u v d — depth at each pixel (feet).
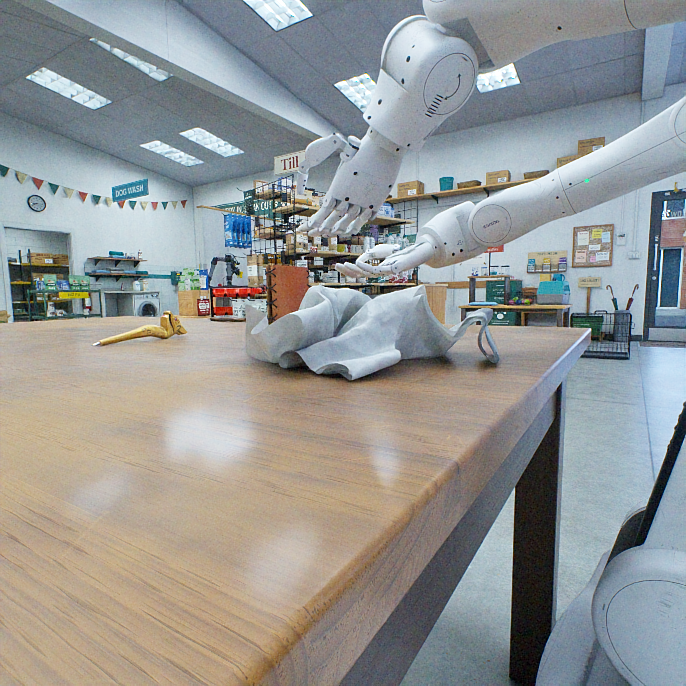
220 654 0.302
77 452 0.700
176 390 1.147
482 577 4.032
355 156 1.766
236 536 0.450
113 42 15.285
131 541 0.444
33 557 0.419
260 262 11.231
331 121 25.175
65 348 2.129
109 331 3.130
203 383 1.233
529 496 2.779
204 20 17.673
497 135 24.281
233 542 0.439
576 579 3.984
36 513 0.504
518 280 23.446
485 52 1.561
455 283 26.330
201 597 0.360
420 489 0.550
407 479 0.580
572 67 19.311
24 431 0.815
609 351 17.653
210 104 24.074
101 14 14.417
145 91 23.136
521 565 2.852
